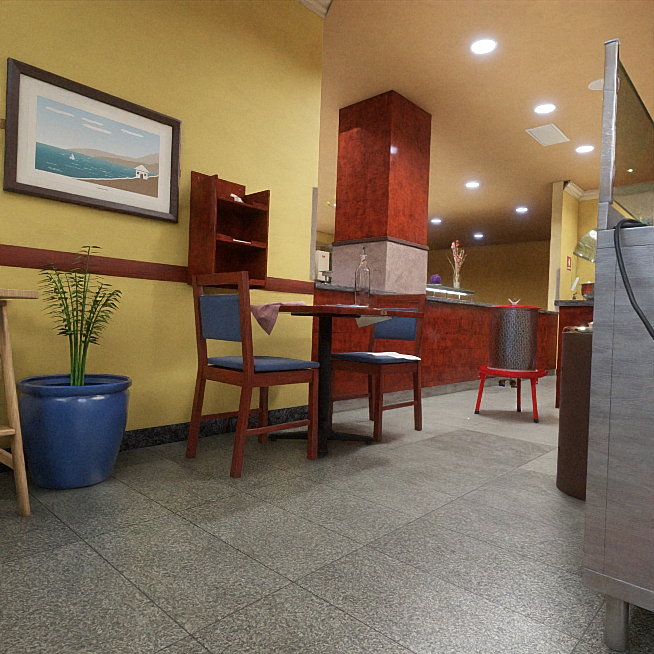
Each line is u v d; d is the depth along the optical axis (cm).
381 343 391.9
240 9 279.9
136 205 237.3
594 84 428.8
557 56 388.1
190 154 259.1
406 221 476.3
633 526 98.7
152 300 245.9
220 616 108.7
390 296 325.7
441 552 143.4
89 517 158.7
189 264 258.9
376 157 464.1
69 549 136.8
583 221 764.8
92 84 221.2
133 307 238.7
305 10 317.8
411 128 477.6
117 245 231.9
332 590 120.9
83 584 119.5
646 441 97.5
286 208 311.1
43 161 206.6
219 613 109.8
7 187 195.9
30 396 178.1
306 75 320.4
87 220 221.4
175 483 193.9
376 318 297.6
